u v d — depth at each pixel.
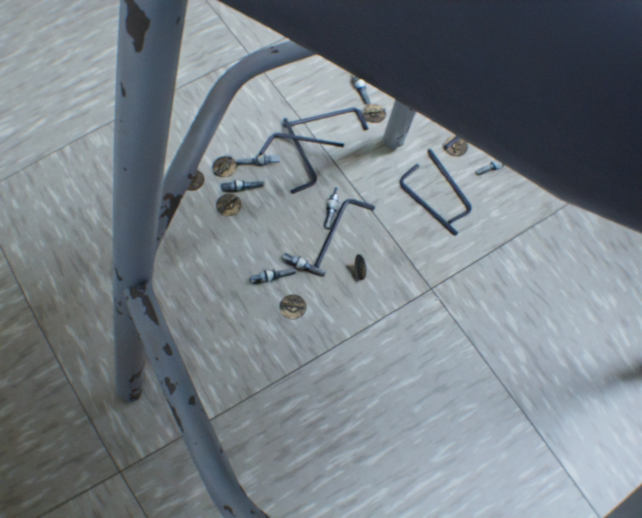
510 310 0.698
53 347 0.665
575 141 0.059
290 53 0.498
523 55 0.055
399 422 0.653
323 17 0.066
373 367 0.672
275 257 0.709
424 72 0.064
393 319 0.690
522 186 0.751
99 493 0.616
